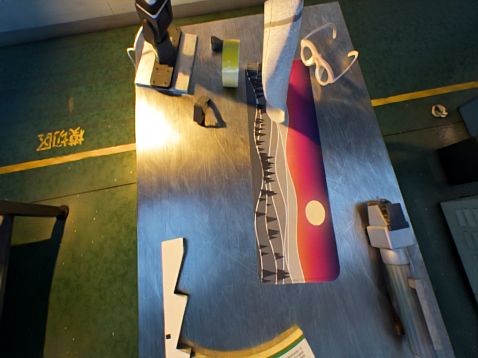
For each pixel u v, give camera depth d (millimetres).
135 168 1340
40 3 1376
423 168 1322
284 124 504
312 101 519
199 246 438
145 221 451
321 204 455
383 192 462
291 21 260
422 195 1280
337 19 584
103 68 1533
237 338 396
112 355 1089
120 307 1144
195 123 508
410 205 1266
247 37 571
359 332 396
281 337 396
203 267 427
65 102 1465
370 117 508
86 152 1370
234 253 433
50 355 1091
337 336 395
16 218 1269
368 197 460
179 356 372
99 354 1090
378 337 394
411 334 361
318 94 525
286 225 445
